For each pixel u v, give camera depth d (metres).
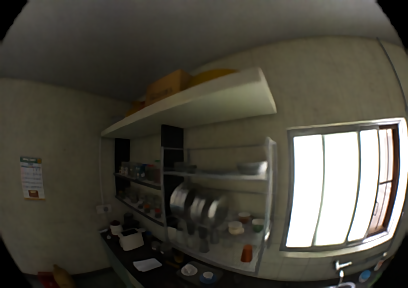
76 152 1.229
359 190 0.442
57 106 1.005
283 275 0.571
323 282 0.320
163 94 0.872
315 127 0.688
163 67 1.179
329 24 0.409
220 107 0.710
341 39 0.442
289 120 0.742
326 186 0.615
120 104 1.782
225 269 0.860
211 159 1.050
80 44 0.602
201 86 0.583
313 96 0.647
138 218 1.648
